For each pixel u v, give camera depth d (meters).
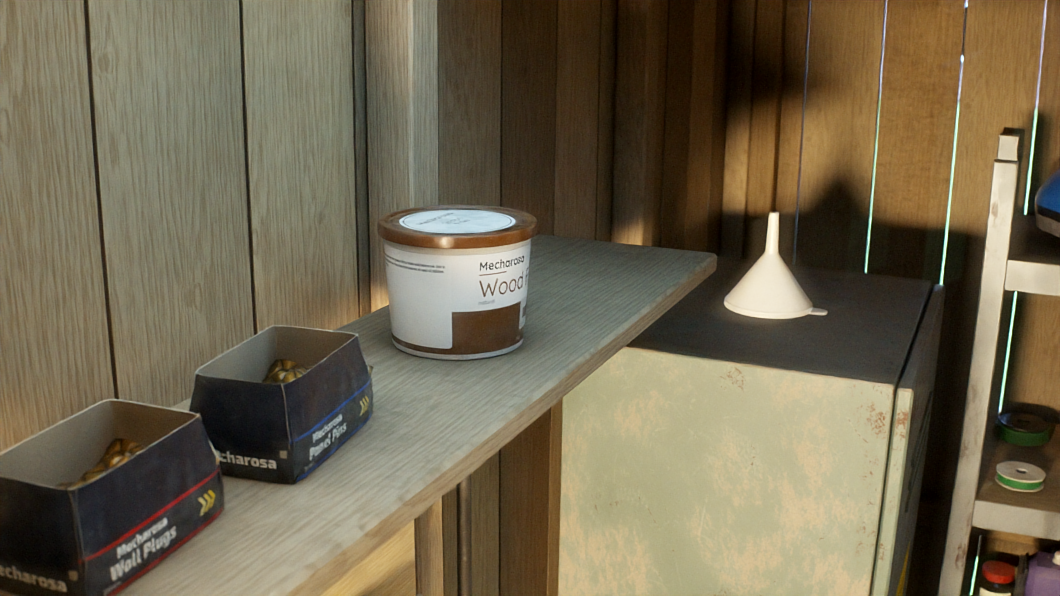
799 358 1.228
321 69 0.874
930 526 2.083
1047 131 1.872
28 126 0.614
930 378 1.459
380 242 0.963
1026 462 1.766
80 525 0.446
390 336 0.832
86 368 0.679
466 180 1.129
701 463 1.256
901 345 1.276
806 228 2.097
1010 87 1.882
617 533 1.324
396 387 0.726
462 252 0.753
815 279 1.572
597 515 1.329
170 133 0.725
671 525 1.290
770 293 1.388
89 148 0.660
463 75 1.096
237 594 0.470
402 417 0.675
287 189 0.853
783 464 1.214
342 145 0.915
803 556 1.229
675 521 1.287
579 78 1.376
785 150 2.079
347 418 0.633
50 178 0.634
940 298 1.494
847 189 2.047
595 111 1.440
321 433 0.601
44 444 0.505
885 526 1.184
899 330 1.334
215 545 0.512
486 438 0.652
